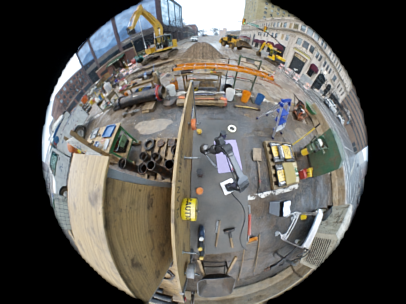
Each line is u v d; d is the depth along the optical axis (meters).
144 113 2.633
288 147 1.787
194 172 1.041
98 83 3.743
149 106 2.608
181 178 0.499
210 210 0.873
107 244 0.078
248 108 2.687
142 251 0.225
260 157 1.980
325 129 1.991
